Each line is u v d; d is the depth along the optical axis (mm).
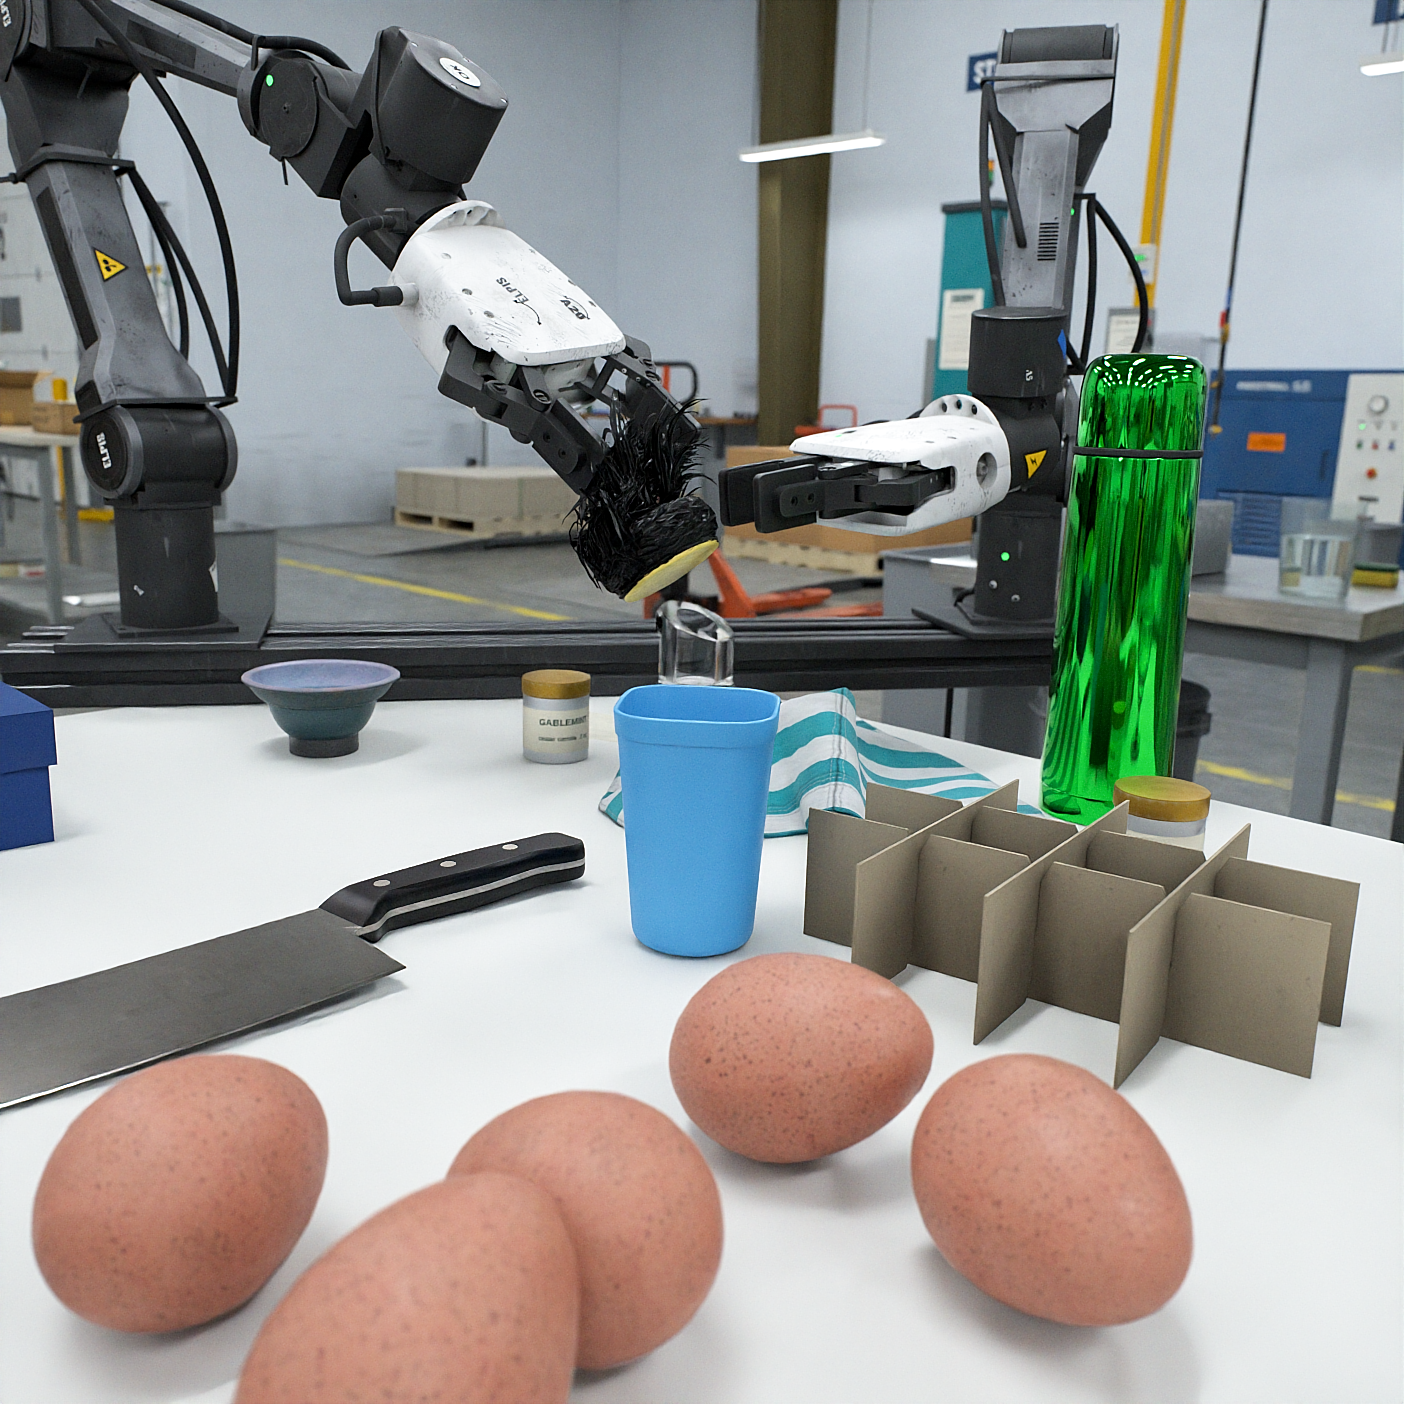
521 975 521
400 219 729
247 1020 466
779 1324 331
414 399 11088
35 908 575
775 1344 324
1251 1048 469
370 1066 449
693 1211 295
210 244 9702
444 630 1031
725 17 11054
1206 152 8506
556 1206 289
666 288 11938
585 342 733
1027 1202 309
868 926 504
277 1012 471
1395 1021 506
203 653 930
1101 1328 333
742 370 11256
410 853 654
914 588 2878
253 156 9812
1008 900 480
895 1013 377
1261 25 5936
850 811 667
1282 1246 368
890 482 738
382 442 10948
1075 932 499
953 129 9727
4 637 5734
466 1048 463
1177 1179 316
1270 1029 464
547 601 7153
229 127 9657
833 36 10317
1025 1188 310
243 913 575
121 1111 310
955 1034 483
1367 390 7310
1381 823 3694
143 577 933
